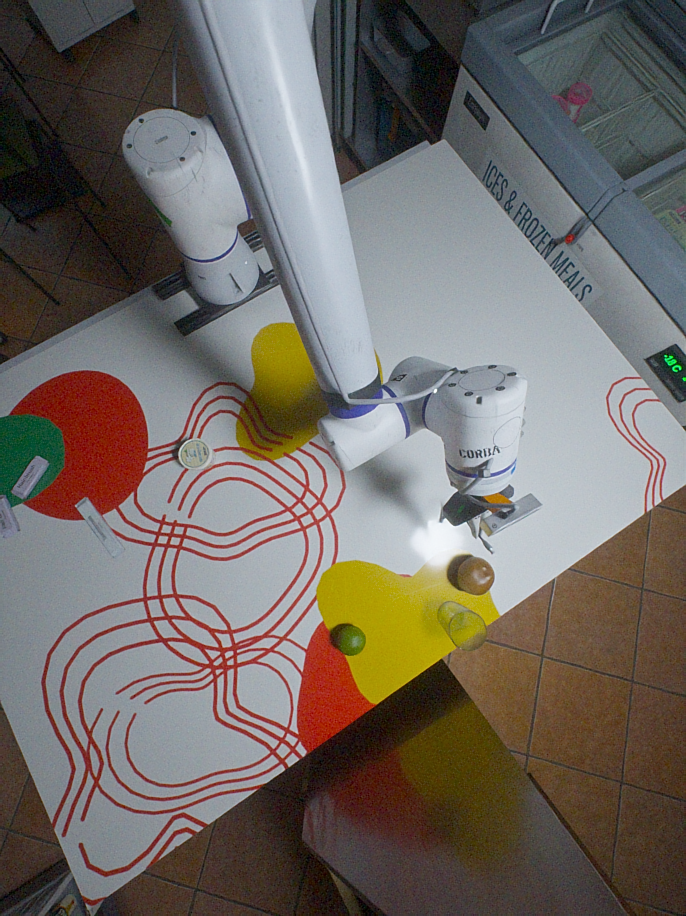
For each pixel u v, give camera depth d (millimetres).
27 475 729
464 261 843
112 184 1723
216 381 784
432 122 1186
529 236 928
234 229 659
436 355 799
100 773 646
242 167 219
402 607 702
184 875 1221
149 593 703
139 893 1211
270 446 759
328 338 310
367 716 728
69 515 729
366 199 872
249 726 662
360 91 1408
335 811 540
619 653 1360
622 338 847
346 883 434
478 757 487
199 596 703
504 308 822
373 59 1245
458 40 933
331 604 702
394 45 1242
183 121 516
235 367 790
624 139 1025
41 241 1663
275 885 1218
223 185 558
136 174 512
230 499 738
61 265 1641
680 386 783
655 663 1355
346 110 1509
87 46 1876
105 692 671
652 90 892
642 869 1235
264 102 189
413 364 457
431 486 746
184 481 744
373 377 366
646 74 904
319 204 232
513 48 826
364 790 547
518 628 1374
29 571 709
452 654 1355
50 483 741
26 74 1841
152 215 1693
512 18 792
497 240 854
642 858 1241
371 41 1247
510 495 485
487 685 1336
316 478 747
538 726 1313
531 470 754
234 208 597
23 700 667
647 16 854
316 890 1217
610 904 287
